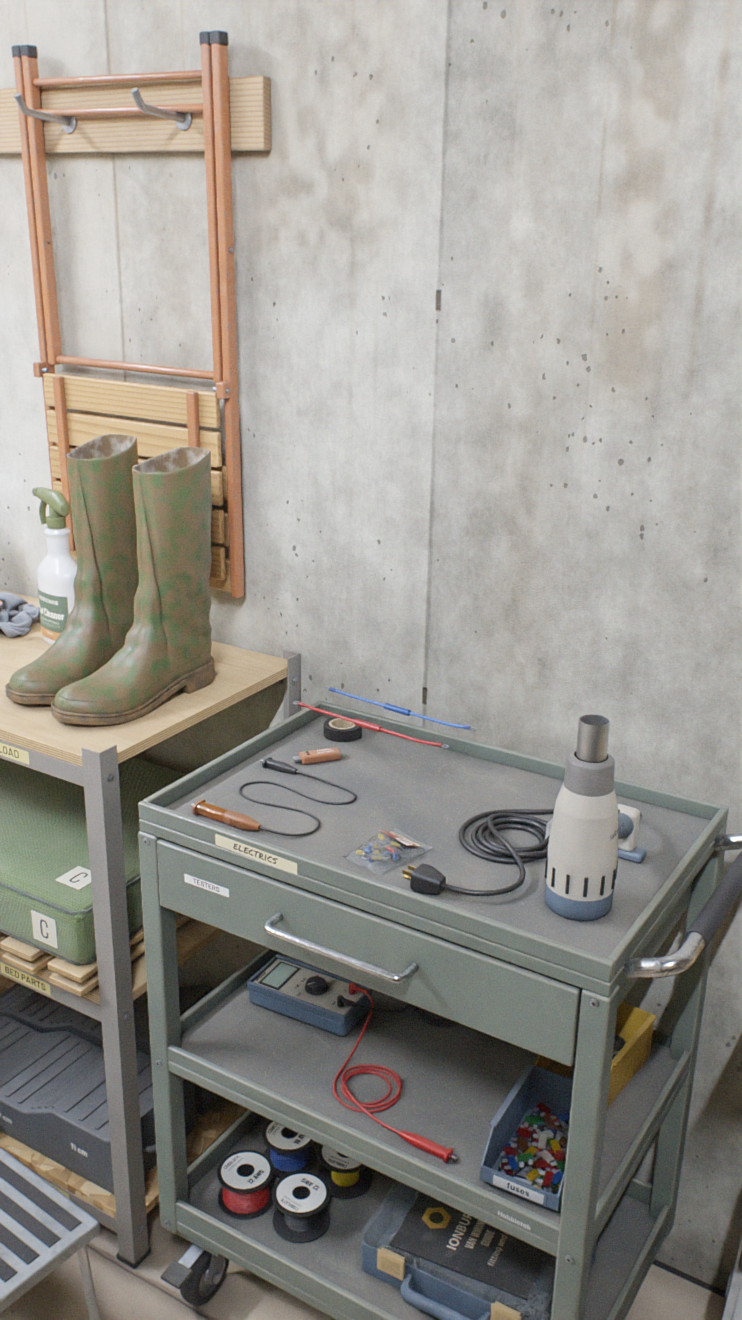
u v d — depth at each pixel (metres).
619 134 1.511
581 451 1.661
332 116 1.714
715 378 1.536
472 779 1.757
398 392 1.787
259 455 1.958
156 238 1.942
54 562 2.037
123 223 1.968
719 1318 1.902
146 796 2.104
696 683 1.670
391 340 1.768
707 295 1.511
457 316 1.701
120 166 1.938
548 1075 1.633
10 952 1.848
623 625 1.703
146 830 1.632
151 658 1.815
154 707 1.821
